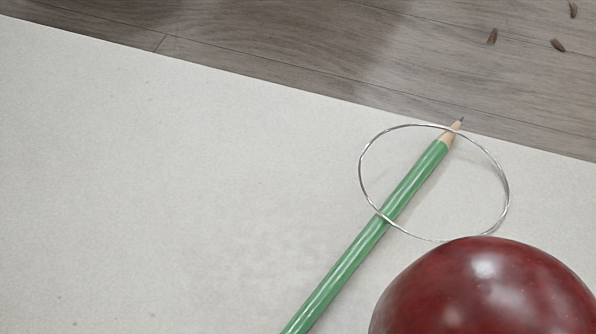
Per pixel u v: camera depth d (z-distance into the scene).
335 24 1.845
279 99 0.500
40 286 0.426
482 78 1.759
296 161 0.473
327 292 0.418
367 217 0.452
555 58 1.795
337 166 0.472
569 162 0.476
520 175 0.470
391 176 0.468
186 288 0.426
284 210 0.454
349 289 0.427
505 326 0.324
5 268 0.432
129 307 0.420
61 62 0.515
